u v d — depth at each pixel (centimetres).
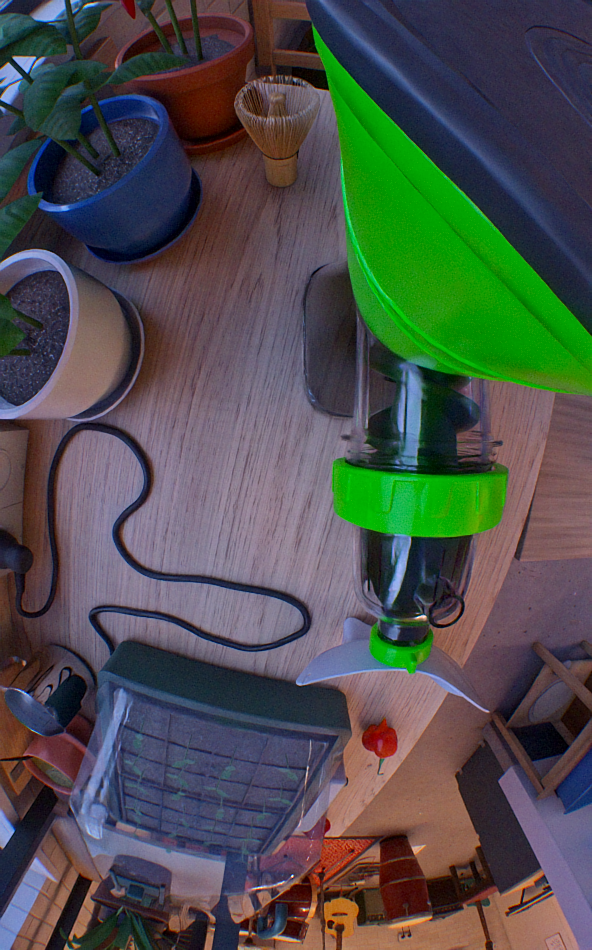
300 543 29.2
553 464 40.9
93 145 17.7
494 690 122.8
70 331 16.9
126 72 10.5
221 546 29.4
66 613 30.8
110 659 26.5
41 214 23.2
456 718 124.8
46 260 16.7
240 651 30.4
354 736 31.4
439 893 131.4
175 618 29.9
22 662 29.0
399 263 5.6
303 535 29.1
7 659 27.8
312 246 26.7
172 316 27.7
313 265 26.9
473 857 147.1
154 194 18.8
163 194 19.5
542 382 5.8
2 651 29.1
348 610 29.7
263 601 29.8
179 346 27.9
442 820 136.3
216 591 29.8
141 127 17.6
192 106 19.4
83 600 30.6
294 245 26.8
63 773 24.6
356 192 5.5
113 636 30.8
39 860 23.7
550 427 40.4
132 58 10.2
